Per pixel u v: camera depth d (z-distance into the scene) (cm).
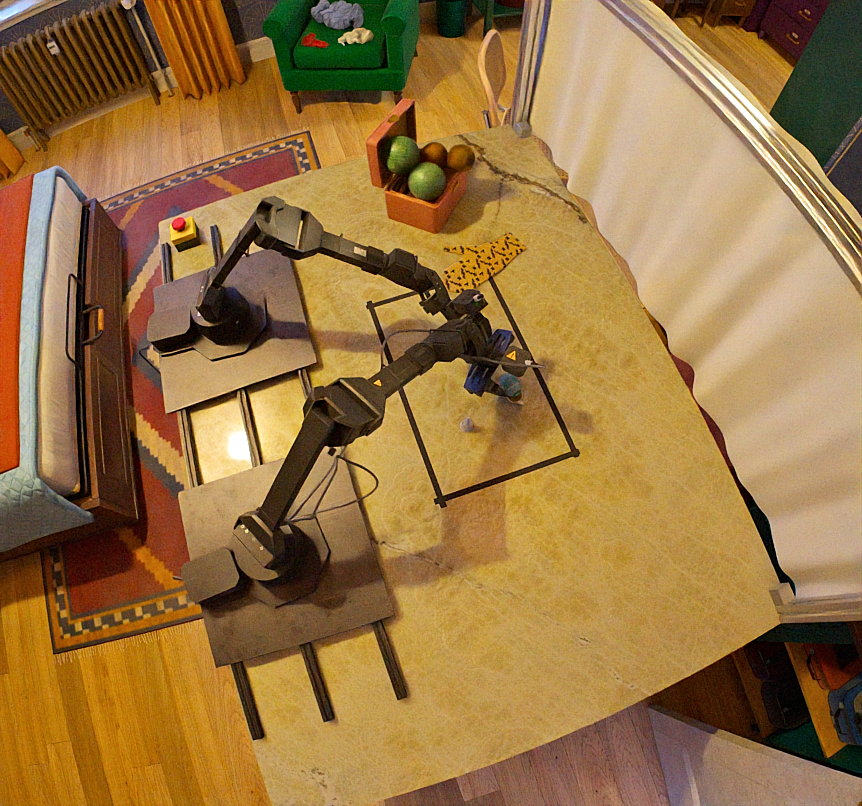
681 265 103.3
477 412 112.9
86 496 164.6
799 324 76.2
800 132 115.6
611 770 145.8
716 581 97.6
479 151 144.6
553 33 114.4
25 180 171.0
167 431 193.6
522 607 97.2
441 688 91.4
